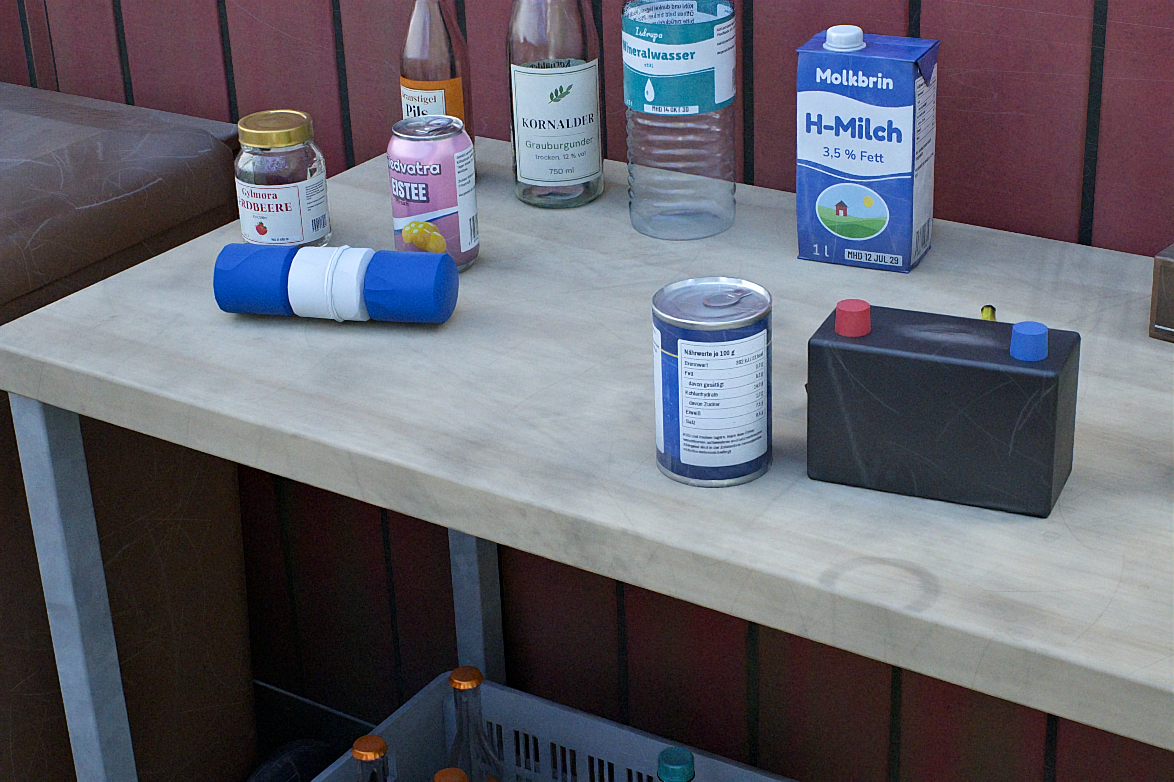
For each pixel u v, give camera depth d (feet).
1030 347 3.818
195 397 4.574
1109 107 5.061
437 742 6.507
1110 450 4.159
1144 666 3.439
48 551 5.174
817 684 6.318
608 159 6.013
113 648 5.355
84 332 4.940
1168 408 4.323
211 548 6.505
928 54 4.898
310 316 4.912
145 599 6.293
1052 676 3.508
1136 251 5.165
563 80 5.427
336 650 7.605
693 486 4.091
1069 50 5.065
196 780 6.738
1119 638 3.520
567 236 5.398
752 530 3.918
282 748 7.020
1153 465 4.092
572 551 4.055
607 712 6.900
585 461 4.210
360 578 7.371
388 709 7.562
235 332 4.902
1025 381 3.806
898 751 6.239
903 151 4.931
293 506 7.433
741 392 4.004
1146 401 4.358
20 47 7.340
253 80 6.728
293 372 4.676
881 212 5.021
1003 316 4.800
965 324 3.994
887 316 4.046
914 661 3.668
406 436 4.350
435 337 4.825
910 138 4.911
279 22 6.563
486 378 4.602
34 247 5.473
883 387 3.935
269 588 7.695
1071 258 5.113
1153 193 5.080
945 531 3.884
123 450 6.041
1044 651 3.502
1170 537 3.828
